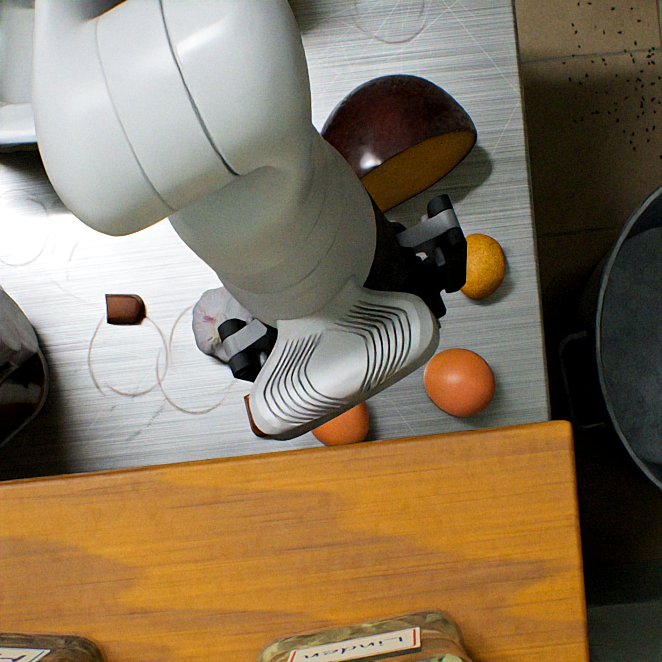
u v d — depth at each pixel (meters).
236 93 0.565
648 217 1.948
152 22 0.570
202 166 0.580
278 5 0.575
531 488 0.695
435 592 0.695
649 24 2.116
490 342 1.255
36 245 1.264
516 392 1.254
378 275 0.757
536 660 0.693
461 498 0.695
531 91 2.118
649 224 2.050
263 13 0.567
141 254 1.262
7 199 1.266
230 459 0.699
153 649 0.697
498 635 0.694
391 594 0.695
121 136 0.570
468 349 1.255
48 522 0.699
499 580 0.694
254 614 0.696
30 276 1.264
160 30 0.568
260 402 0.726
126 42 0.571
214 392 1.259
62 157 0.577
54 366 1.262
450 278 0.842
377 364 0.715
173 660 0.697
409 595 0.695
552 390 2.111
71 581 0.698
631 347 2.105
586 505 2.107
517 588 0.694
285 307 0.717
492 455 0.695
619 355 2.105
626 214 2.112
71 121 0.572
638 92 2.115
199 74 0.563
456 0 1.260
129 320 1.251
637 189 2.113
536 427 0.696
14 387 1.243
